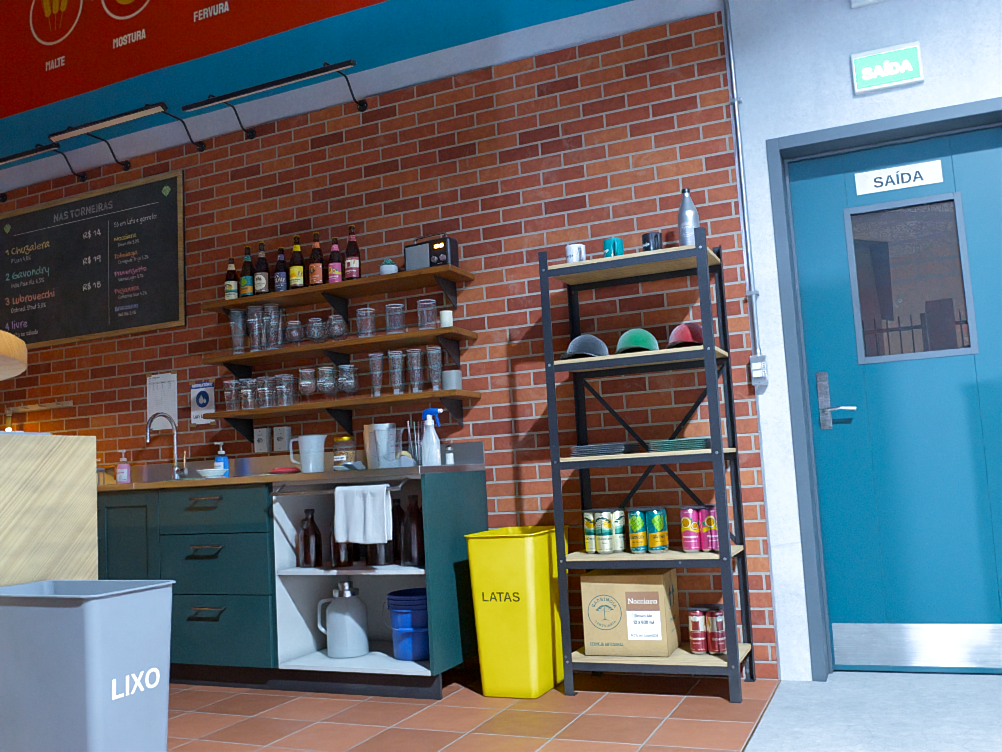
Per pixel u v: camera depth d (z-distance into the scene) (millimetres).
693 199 3760
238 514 3865
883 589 3507
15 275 5366
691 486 3678
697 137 3771
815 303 3687
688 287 3742
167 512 4025
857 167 3658
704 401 3682
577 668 3443
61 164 5299
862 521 3556
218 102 4415
